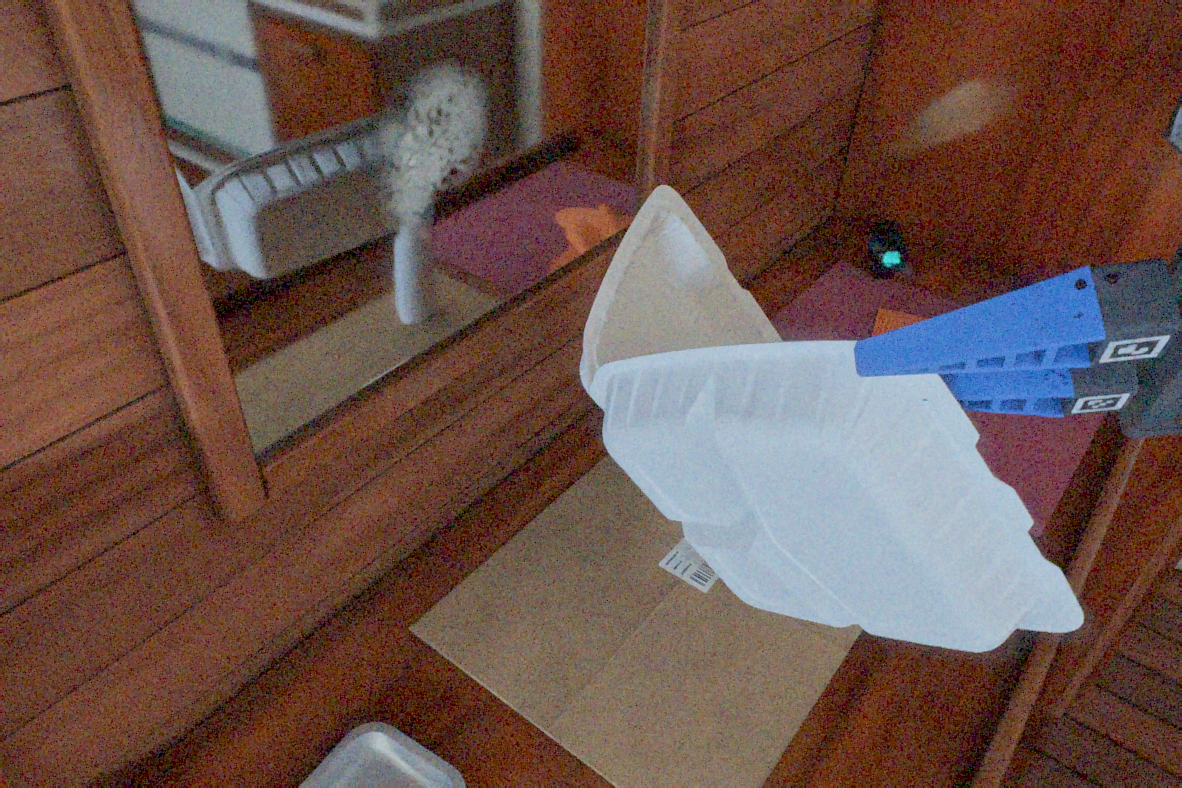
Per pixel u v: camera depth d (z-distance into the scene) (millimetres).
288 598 688
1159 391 326
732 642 726
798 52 1020
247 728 658
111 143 414
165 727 636
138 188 433
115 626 561
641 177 832
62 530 502
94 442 495
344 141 535
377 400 644
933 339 319
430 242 634
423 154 592
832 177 1284
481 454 827
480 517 832
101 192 441
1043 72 1079
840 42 1105
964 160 1188
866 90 1225
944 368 322
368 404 638
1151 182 1064
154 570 568
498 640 720
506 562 785
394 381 657
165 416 526
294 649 714
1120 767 1584
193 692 645
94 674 565
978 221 1216
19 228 417
